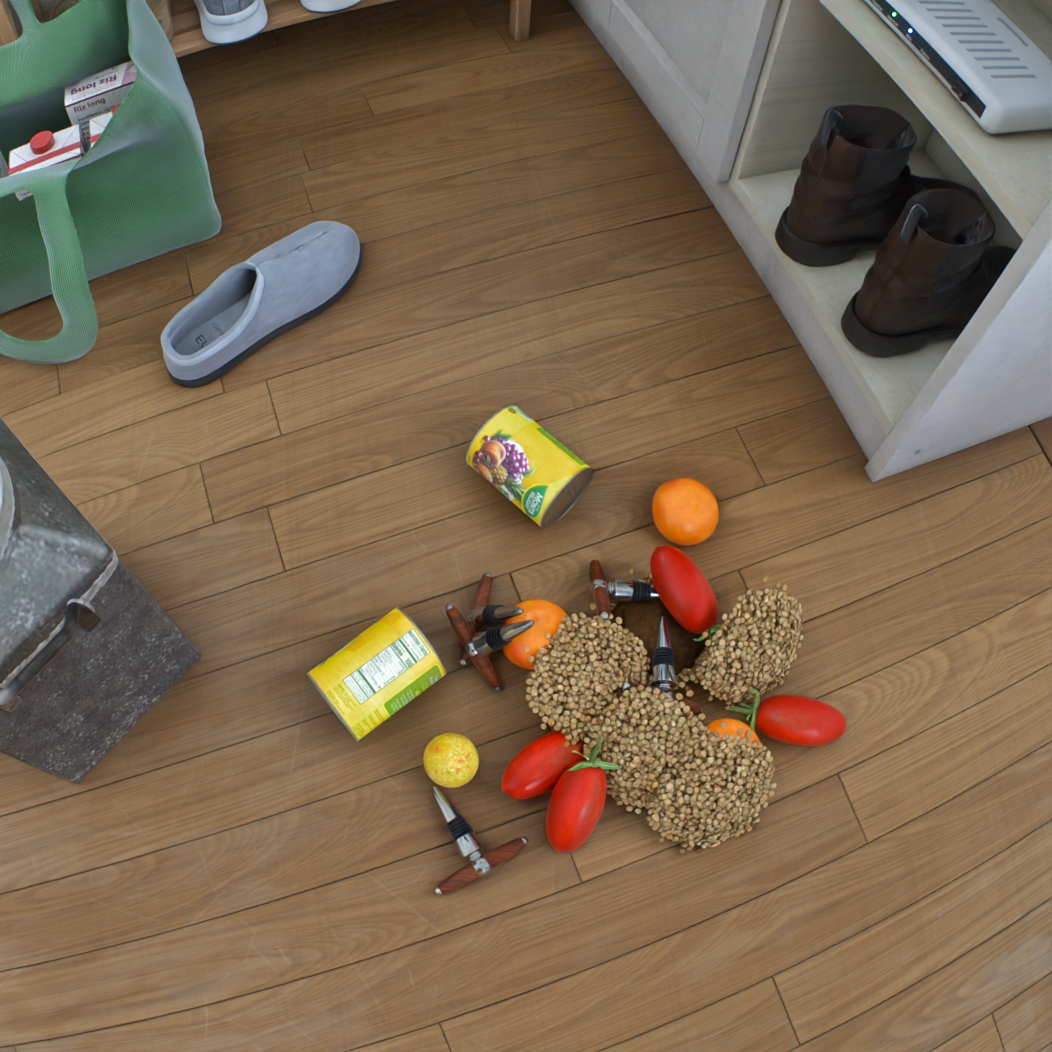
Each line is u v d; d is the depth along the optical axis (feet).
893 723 2.881
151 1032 2.378
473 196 3.685
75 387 3.246
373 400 3.269
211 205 3.381
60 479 3.089
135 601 2.307
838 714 2.763
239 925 2.539
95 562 2.059
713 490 3.188
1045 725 2.891
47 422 3.180
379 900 2.598
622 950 2.571
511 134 3.849
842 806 2.766
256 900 2.573
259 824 2.666
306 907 2.576
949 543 3.153
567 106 3.944
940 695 2.925
